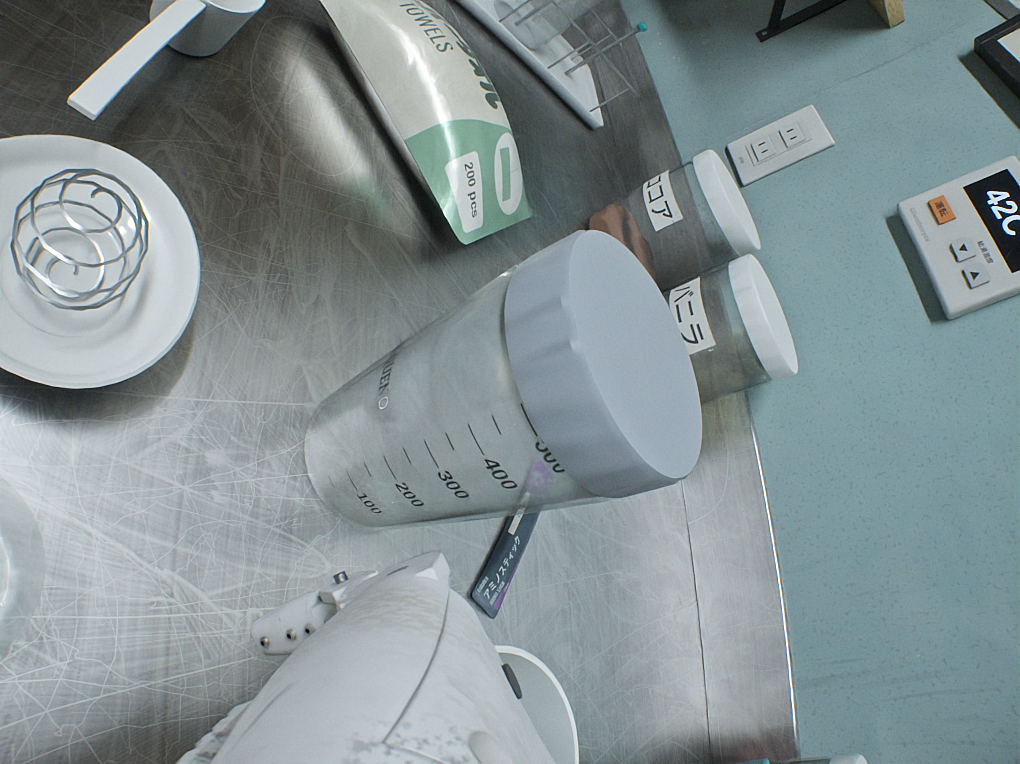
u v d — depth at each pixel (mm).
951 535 366
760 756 393
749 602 454
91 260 179
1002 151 411
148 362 173
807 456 474
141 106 216
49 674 132
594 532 393
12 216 155
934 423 403
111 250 187
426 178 343
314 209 288
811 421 482
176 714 156
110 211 186
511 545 312
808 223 540
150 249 196
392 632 56
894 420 429
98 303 169
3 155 148
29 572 137
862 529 420
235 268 239
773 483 488
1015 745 297
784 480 482
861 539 418
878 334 460
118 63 172
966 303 394
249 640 189
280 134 283
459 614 70
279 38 303
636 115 742
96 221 183
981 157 423
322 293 275
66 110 186
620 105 771
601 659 350
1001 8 445
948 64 466
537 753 58
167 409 195
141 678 152
